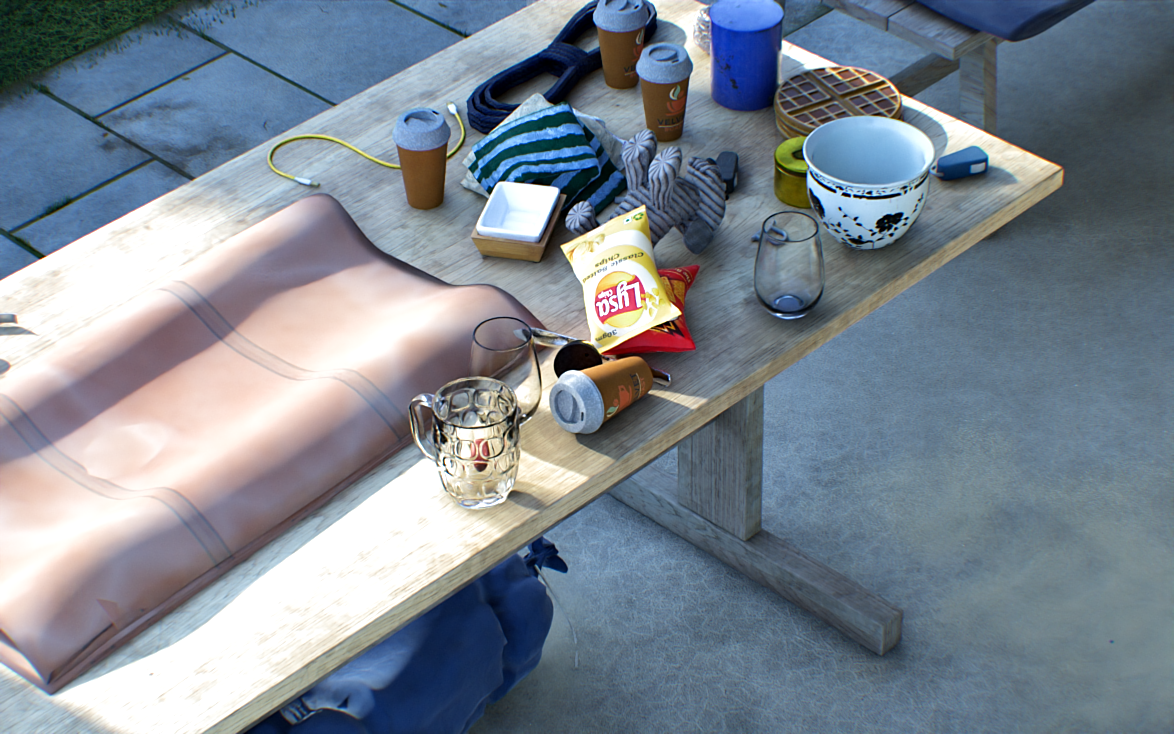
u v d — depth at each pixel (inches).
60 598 126.25
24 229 207.97
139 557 128.43
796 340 143.46
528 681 168.52
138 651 126.19
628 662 169.64
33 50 228.54
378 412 137.30
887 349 193.76
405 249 150.71
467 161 155.55
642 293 140.44
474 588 161.46
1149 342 193.67
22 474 135.03
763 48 158.65
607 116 160.74
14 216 209.37
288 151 158.65
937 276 200.44
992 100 198.65
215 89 222.91
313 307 145.46
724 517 174.81
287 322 144.52
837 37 226.96
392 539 131.93
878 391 190.06
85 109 221.07
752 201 153.54
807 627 171.70
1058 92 219.65
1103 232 204.32
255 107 220.61
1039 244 203.30
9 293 148.41
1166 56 223.65
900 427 186.93
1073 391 189.53
